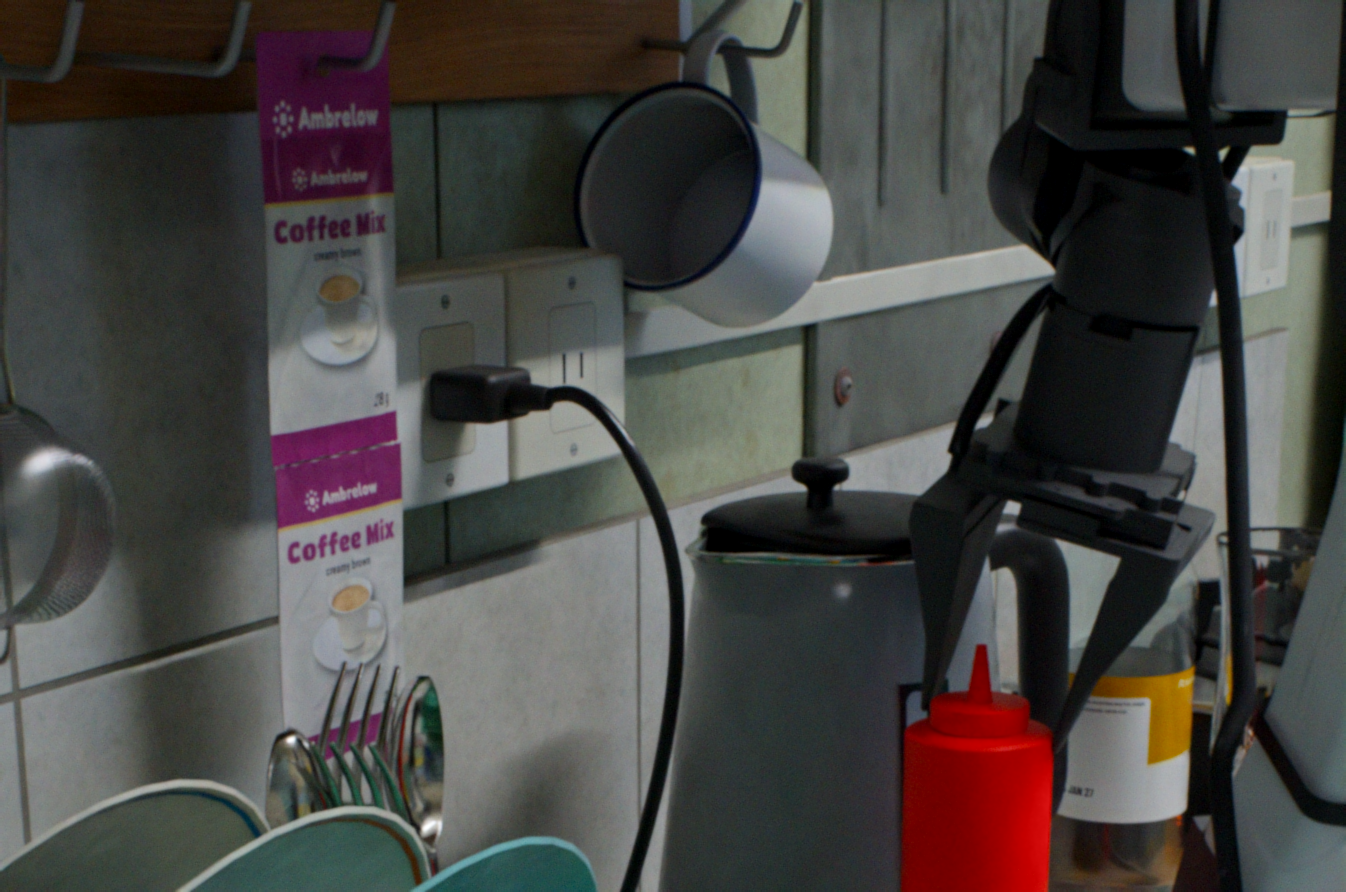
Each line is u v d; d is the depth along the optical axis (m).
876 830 1.086
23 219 0.877
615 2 1.138
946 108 1.435
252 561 1.002
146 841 0.767
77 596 0.855
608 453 1.134
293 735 0.856
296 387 0.924
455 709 1.128
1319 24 0.789
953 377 1.497
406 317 1.002
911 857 1.022
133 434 0.937
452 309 1.025
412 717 0.939
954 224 1.469
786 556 1.068
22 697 0.910
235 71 0.944
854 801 1.083
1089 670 0.992
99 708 0.944
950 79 1.431
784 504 1.116
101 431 0.923
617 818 1.254
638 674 1.250
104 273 0.912
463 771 1.141
